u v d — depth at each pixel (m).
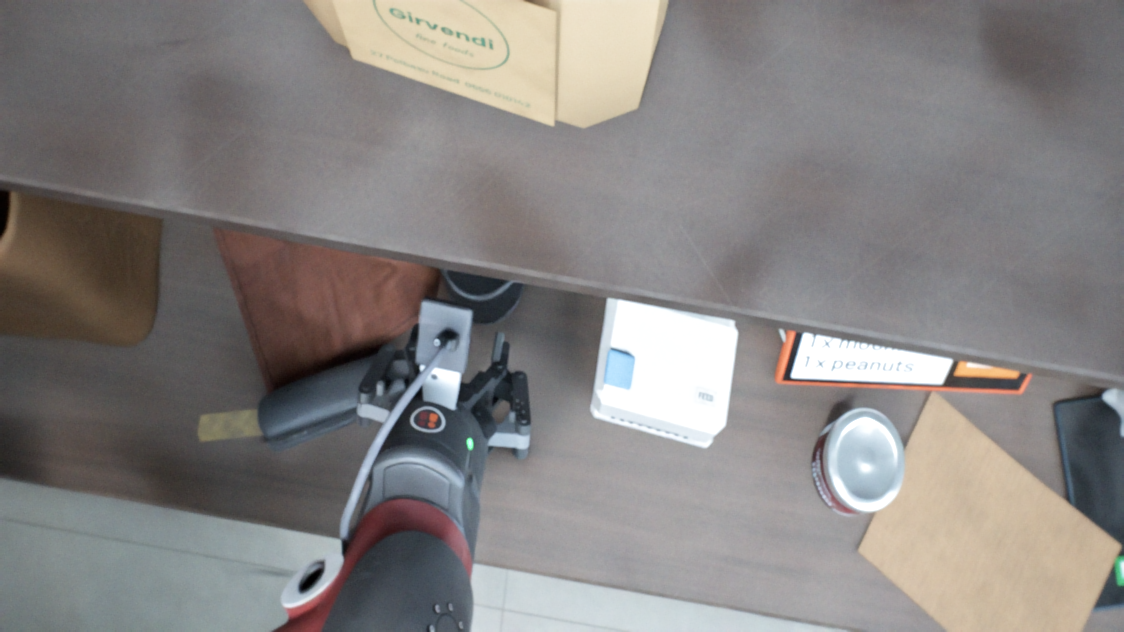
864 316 0.603
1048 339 0.604
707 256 0.606
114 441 1.035
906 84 0.626
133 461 1.033
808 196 0.614
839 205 0.613
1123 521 1.040
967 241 0.612
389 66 0.599
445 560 0.656
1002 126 0.624
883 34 0.631
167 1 0.622
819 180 0.615
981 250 0.611
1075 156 0.622
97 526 1.901
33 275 0.820
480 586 1.902
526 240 0.605
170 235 1.070
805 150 0.618
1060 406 1.057
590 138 0.616
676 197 0.611
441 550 0.659
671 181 0.613
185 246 1.069
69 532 1.898
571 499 1.038
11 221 0.764
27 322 0.986
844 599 1.030
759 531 1.038
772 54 0.627
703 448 1.050
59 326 0.988
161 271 1.064
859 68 0.627
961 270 0.609
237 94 0.614
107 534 1.899
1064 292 0.608
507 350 0.888
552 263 0.603
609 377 0.950
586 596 1.904
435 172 0.610
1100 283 0.610
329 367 1.049
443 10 0.517
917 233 0.612
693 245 0.607
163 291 1.061
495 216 0.607
